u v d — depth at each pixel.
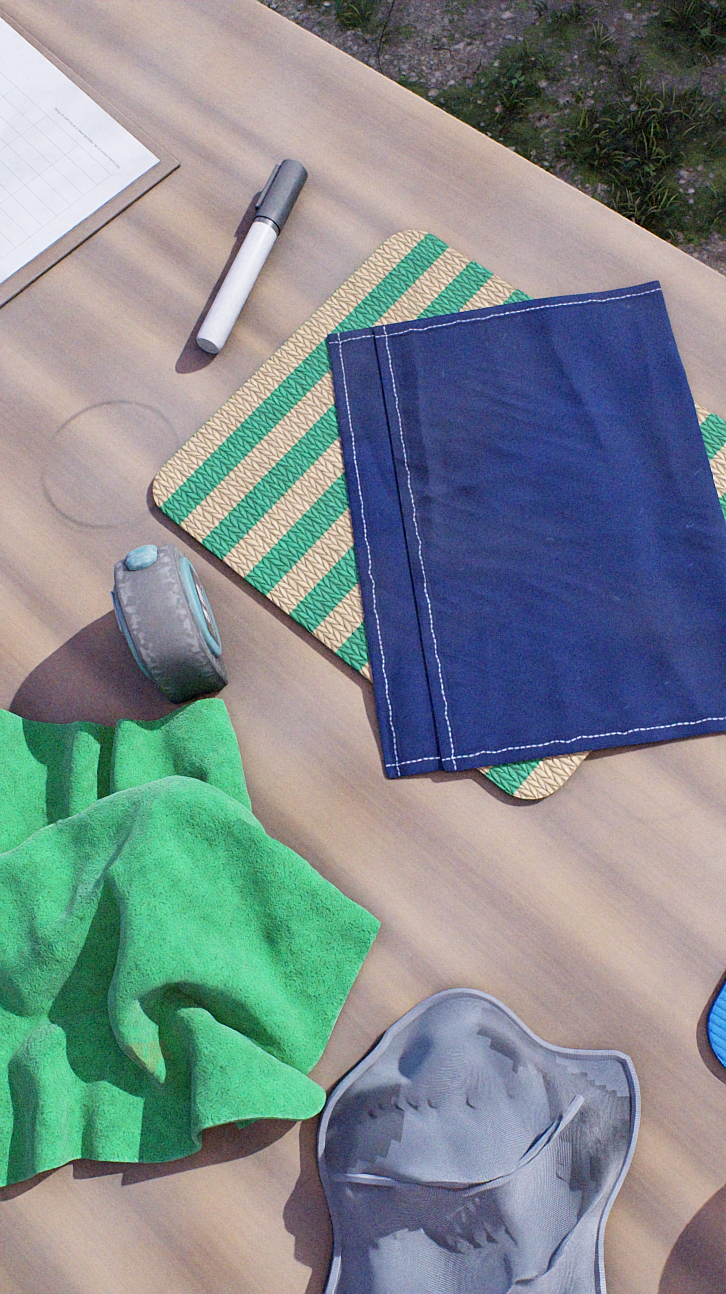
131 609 0.497
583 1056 0.467
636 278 0.603
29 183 0.670
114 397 0.616
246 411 0.598
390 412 0.585
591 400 0.574
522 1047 0.457
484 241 0.623
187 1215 0.471
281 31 0.695
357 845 0.516
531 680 0.527
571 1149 0.444
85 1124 0.483
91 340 0.631
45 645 0.569
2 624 0.576
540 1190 0.441
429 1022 0.479
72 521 0.592
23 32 0.717
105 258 0.650
